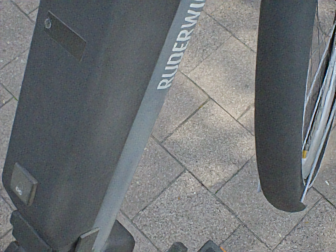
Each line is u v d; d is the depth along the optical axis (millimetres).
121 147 457
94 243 577
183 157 1040
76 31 358
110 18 335
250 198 999
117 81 383
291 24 468
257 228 974
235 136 1056
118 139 443
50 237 468
